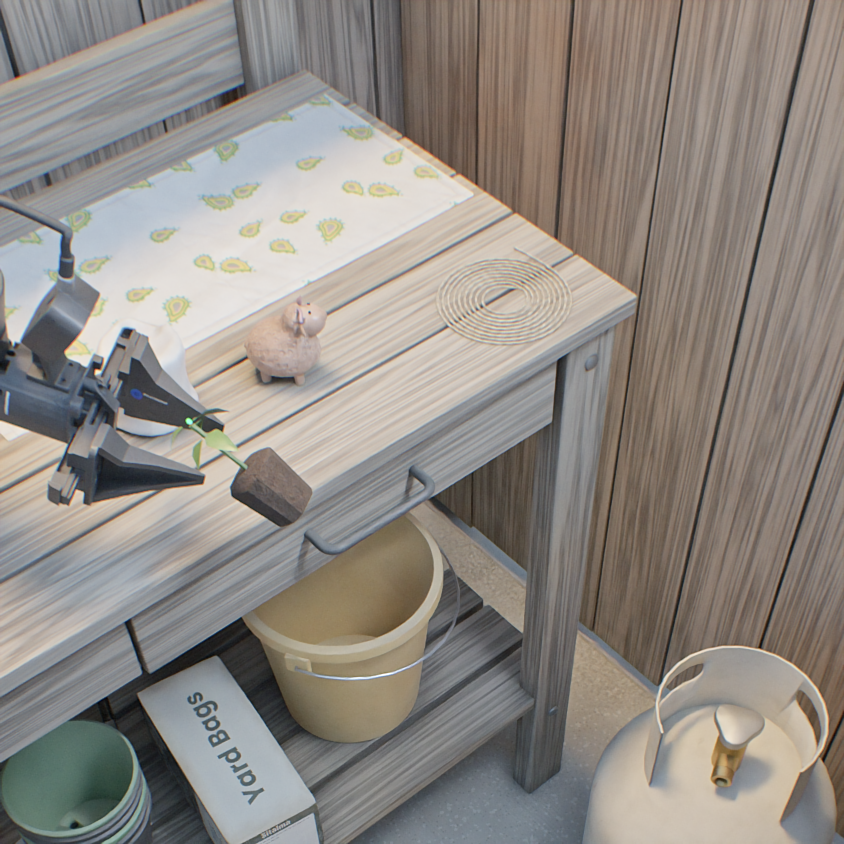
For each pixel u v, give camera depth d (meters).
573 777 1.924
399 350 1.165
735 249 1.350
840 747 1.699
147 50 1.305
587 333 1.189
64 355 0.900
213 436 0.923
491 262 1.229
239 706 1.563
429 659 1.748
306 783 1.642
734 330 1.418
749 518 1.582
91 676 1.074
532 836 1.870
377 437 1.104
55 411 0.898
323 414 1.121
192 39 1.330
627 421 1.661
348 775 1.648
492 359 1.157
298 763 1.659
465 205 1.282
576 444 1.341
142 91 1.331
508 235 1.255
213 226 1.267
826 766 1.748
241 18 1.340
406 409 1.123
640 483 1.715
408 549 1.599
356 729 1.640
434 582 1.510
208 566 1.045
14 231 1.267
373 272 1.226
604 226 1.490
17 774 1.430
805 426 1.418
